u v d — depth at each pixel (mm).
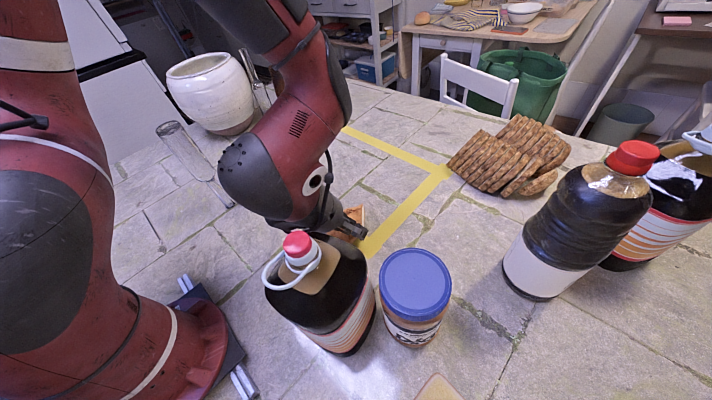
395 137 810
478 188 619
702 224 334
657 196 335
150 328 334
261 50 243
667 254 454
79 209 232
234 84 813
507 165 546
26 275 195
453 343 410
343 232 495
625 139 1420
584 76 1654
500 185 560
